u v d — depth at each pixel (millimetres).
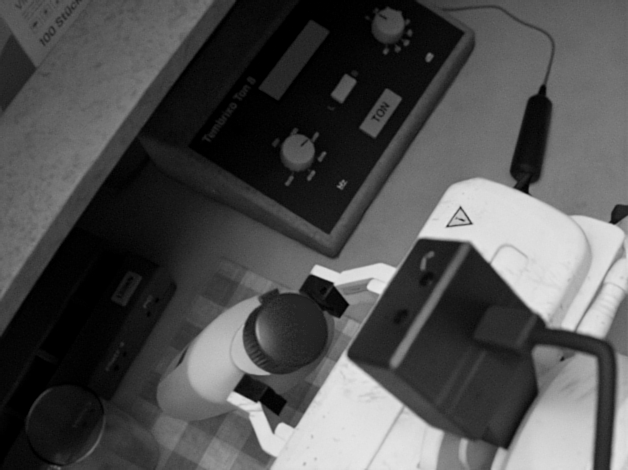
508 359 239
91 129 442
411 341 214
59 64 455
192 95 810
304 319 352
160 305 818
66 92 449
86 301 776
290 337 349
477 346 230
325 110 838
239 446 794
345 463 315
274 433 343
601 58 931
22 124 443
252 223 867
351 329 830
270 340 345
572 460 258
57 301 776
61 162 435
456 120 905
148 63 455
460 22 897
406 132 860
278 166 816
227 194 825
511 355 222
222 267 850
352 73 851
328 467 317
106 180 883
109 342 763
